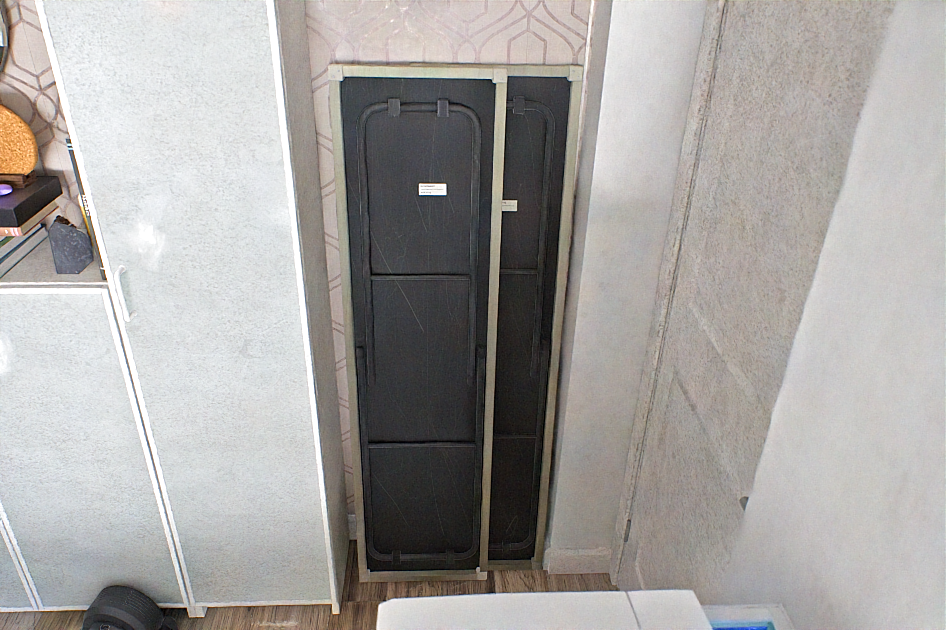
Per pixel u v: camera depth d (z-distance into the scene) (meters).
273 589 1.923
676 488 1.603
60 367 1.542
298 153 1.408
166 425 1.633
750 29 1.227
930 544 0.496
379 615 0.596
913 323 0.513
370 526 2.018
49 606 1.914
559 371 1.955
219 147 1.320
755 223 1.208
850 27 0.933
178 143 1.312
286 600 1.946
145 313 1.486
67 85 1.253
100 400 1.590
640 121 1.487
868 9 0.895
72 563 1.839
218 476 1.716
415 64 1.524
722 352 1.355
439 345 1.803
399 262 1.702
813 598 0.649
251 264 1.441
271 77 1.262
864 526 0.572
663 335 1.682
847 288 0.594
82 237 1.489
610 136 1.500
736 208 1.283
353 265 1.700
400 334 1.784
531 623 0.573
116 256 1.419
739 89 1.270
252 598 1.937
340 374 1.949
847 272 0.594
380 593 2.074
